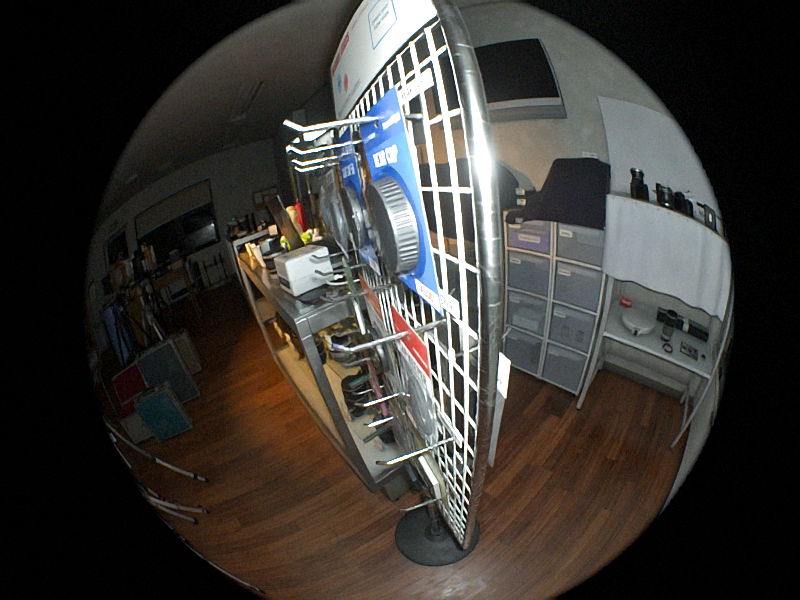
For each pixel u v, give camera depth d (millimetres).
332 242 1014
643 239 696
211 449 1186
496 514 829
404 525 835
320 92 2569
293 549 703
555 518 721
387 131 130
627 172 878
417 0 75
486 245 128
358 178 200
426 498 594
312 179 3565
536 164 1313
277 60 1376
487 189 115
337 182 3023
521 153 1350
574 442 1042
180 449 1122
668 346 767
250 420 1440
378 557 707
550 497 826
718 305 417
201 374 1906
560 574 424
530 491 886
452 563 650
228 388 1731
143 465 817
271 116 3030
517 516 793
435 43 1269
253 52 1011
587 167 963
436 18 78
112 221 2230
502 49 929
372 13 129
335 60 297
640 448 828
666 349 758
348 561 682
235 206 4367
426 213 1635
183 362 1544
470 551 685
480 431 189
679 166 565
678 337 784
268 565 574
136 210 2755
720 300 400
